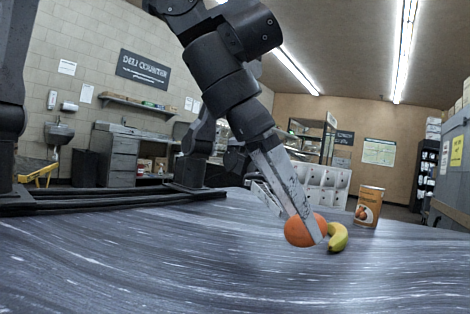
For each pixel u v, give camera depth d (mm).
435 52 3455
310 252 429
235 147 618
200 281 280
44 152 3081
